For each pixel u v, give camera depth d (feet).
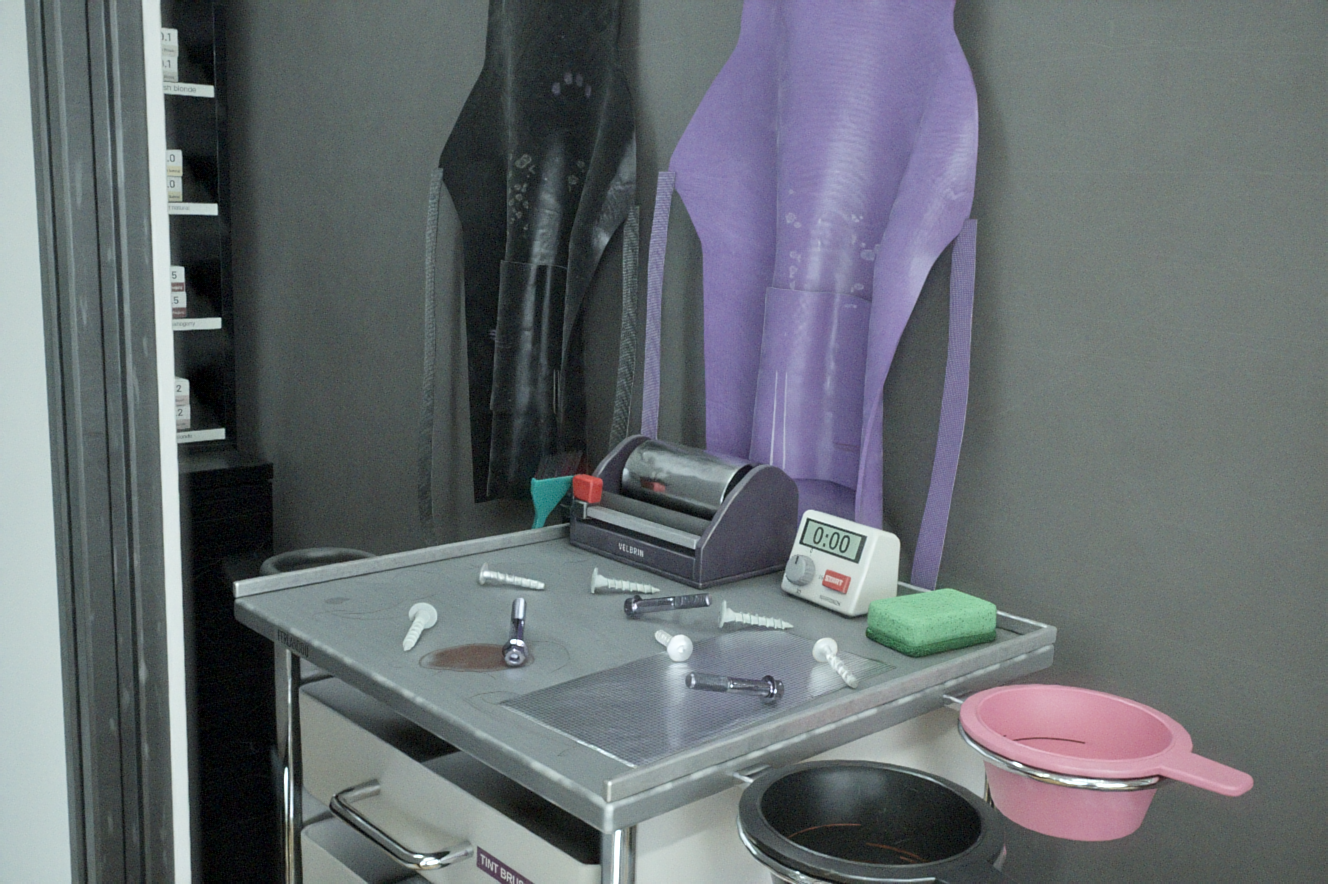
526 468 4.833
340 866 3.094
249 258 6.648
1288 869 3.036
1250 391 2.989
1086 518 3.324
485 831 2.616
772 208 3.932
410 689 2.646
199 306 6.614
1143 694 3.257
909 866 2.011
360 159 5.756
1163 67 3.064
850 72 3.573
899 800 2.347
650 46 4.329
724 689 2.564
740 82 3.957
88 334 1.538
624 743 2.419
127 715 1.666
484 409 5.069
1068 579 3.379
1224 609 3.084
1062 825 2.492
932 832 2.300
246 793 6.499
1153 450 3.174
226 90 6.270
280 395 6.548
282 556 3.621
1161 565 3.188
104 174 1.543
